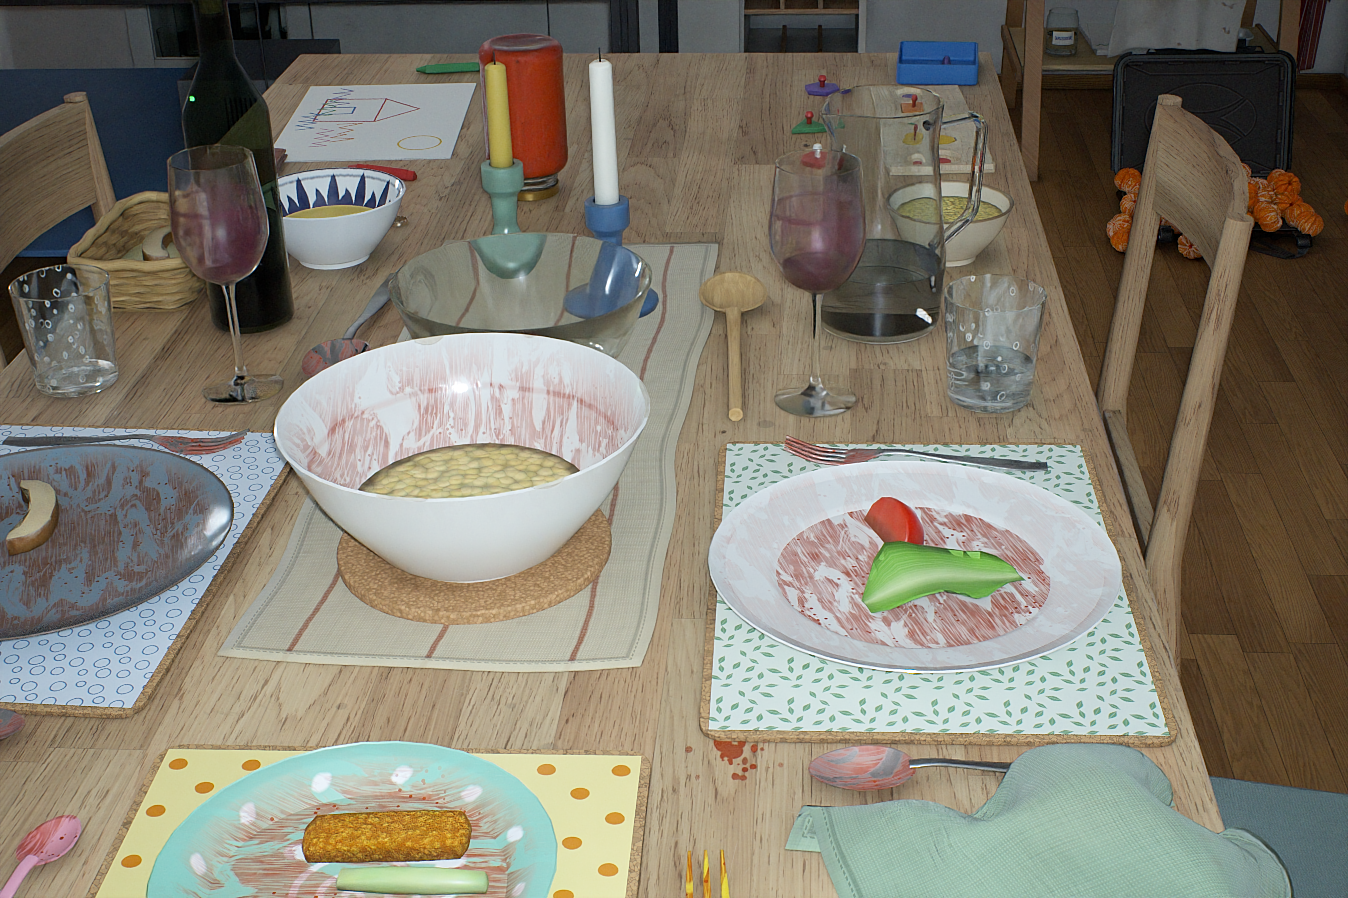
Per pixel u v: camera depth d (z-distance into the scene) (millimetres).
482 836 989
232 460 1400
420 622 1196
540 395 1327
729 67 2359
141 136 3866
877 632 1153
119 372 1560
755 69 2348
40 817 1028
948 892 943
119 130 3907
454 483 1270
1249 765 2255
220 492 1312
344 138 2123
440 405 1331
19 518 1310
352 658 1161
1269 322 3450
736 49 4396
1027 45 4119
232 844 984
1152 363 3300
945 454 1383
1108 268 3708
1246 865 923
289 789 1015
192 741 1088
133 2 3018
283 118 2204
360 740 1085
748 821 1011
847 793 1031
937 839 952
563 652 1161
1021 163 1994
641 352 1569
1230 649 2481
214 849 975
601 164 1593
